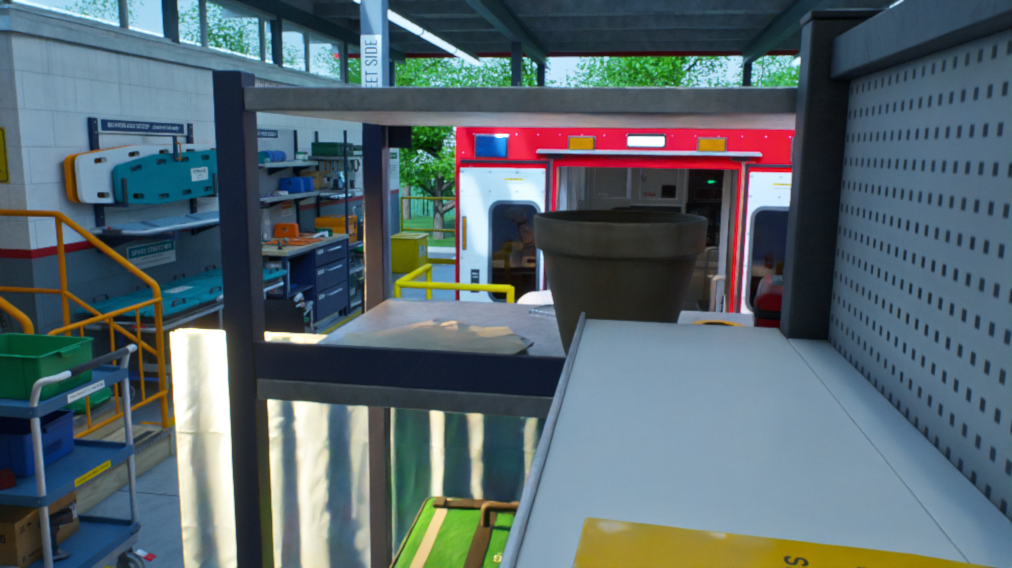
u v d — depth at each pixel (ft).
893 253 2.066
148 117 19.135
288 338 5.546
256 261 3.364
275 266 23.018
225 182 3.255
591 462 1.619
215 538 5.908
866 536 1.321
